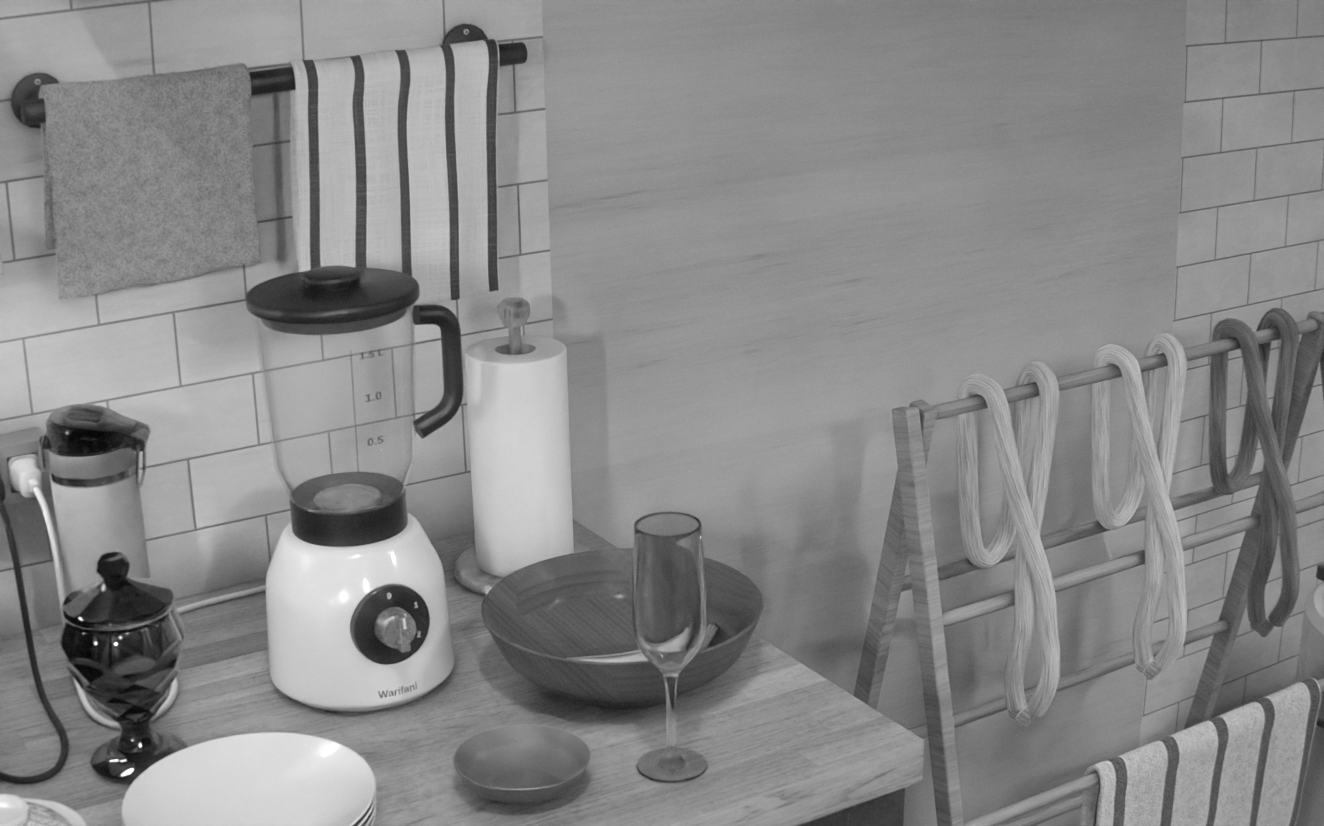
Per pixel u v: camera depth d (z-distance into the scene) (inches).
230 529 74.74
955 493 94.70
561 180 78.34
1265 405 85.94
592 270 80.28
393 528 64.33
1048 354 95.54
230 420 73.51
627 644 69.19
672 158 80.83
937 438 93.06
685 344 83.76
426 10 73.13
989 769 101.73
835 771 60.27
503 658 68.70
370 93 69.17
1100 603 102.79
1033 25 89.31
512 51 72.03
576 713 64.48
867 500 91.75
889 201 87.55
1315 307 106.09
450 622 71.75
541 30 75.97
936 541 94.90
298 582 63.56
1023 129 90.69
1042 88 90.65
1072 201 93.64
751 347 85.67
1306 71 100.55
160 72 68.24
